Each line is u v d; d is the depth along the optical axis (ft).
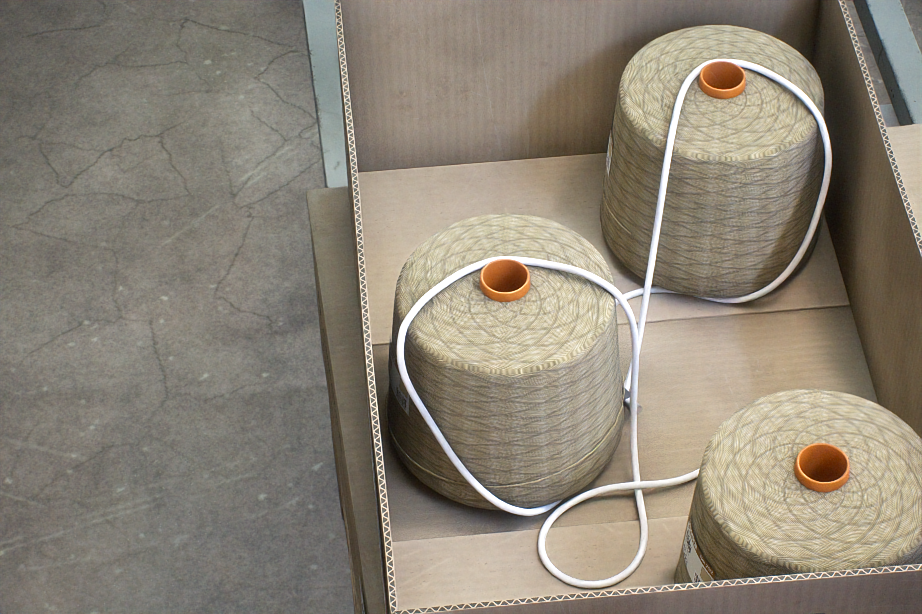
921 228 6.264
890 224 5.544
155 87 8.374
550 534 5.554
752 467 5.018
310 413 7.325
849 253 5.999
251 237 7.854
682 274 5.965
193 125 8.235
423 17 6.025
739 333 5.990
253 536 7.001
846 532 4.899
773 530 4.908
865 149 5.741
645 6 6.067
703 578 5.083
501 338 5.284
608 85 6.264
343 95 5.693
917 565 4.705
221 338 7.546
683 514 5.598
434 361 5.284
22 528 7.035
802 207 5.913
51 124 8.249
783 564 4.863
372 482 5.704
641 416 5.806
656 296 6.073
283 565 6.926
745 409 5.142
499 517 5.602
